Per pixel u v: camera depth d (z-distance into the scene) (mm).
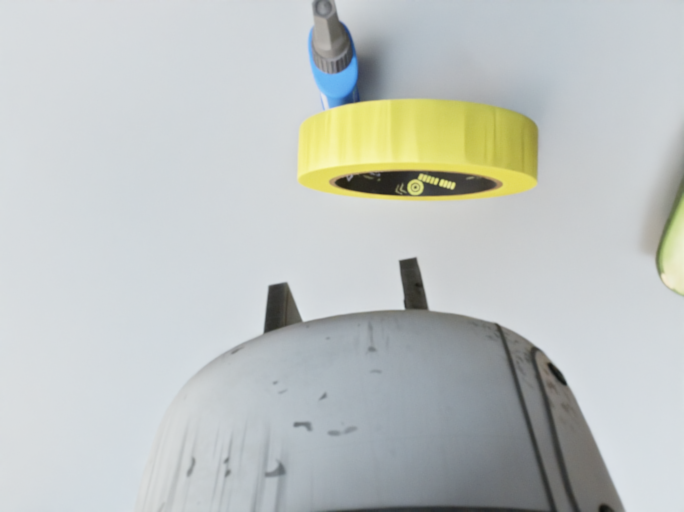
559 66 303
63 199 315
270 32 312
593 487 65
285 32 311
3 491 313
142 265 312
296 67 311
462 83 306
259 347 82
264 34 312
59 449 312
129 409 310
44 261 315
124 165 314
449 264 304
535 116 303
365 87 308
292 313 114
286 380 74
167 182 313
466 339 78
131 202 313
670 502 295
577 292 300
